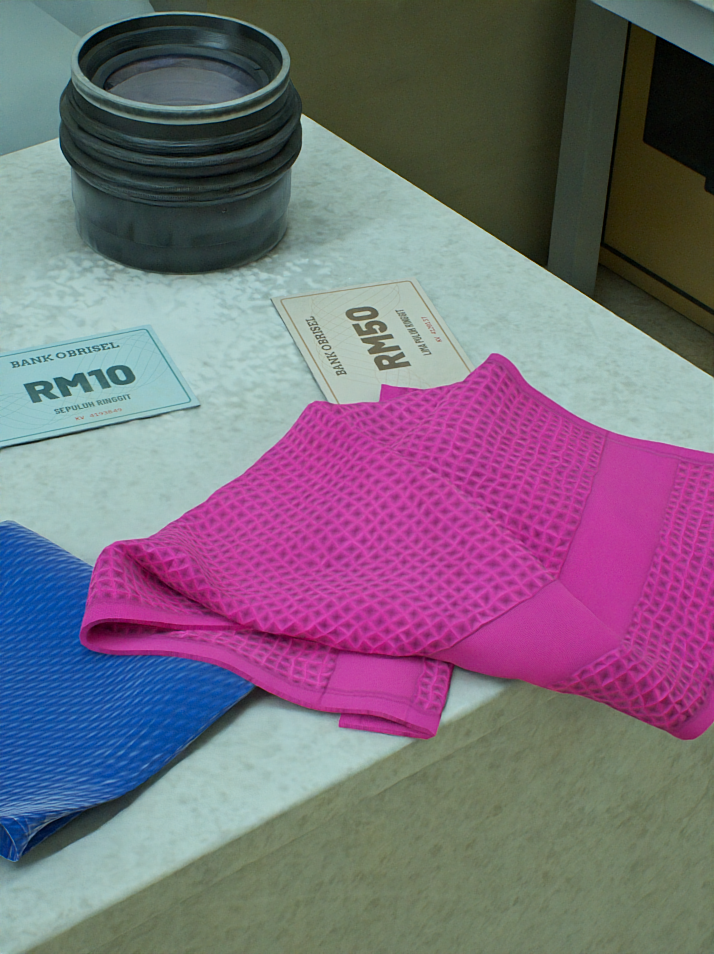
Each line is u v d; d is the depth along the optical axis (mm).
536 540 820
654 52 2248
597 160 2261
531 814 840
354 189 1056
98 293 970
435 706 758
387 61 2112
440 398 888
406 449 841
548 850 864
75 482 860
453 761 784
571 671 770
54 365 921
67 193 1041
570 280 2338
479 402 864
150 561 785
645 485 863
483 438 848
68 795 711
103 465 869
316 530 813
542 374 935
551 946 908
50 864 698
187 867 704
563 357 946
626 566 817
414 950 835
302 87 2057
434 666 775
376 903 800
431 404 886
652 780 891
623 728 853
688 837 939
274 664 771
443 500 804
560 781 842
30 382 910
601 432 893
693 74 2214
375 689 761
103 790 716
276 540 814
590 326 967
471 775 797
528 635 770
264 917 756
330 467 838
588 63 2192
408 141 2189
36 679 759
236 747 745
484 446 845
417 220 1035
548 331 962
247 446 884
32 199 1035
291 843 743
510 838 839
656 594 815
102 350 931
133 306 963
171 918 720
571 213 2297
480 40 2182
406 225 1030
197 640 767
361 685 764
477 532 792
